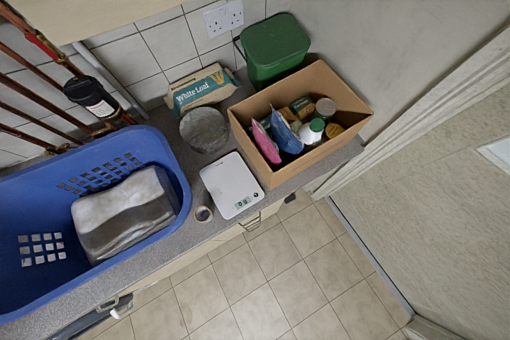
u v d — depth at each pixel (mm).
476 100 535
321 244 1543
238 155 800
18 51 579
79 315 663
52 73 644
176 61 787
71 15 309
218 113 791
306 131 645
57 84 598
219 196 748
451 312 1100
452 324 1137
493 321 914
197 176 796
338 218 1601
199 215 712
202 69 825
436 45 483
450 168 701
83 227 667
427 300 1216
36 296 545
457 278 940
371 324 1379
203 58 833
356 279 1462
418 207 909
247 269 1505
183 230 730
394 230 1140
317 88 812
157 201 686
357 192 1261
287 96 805
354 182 1235
